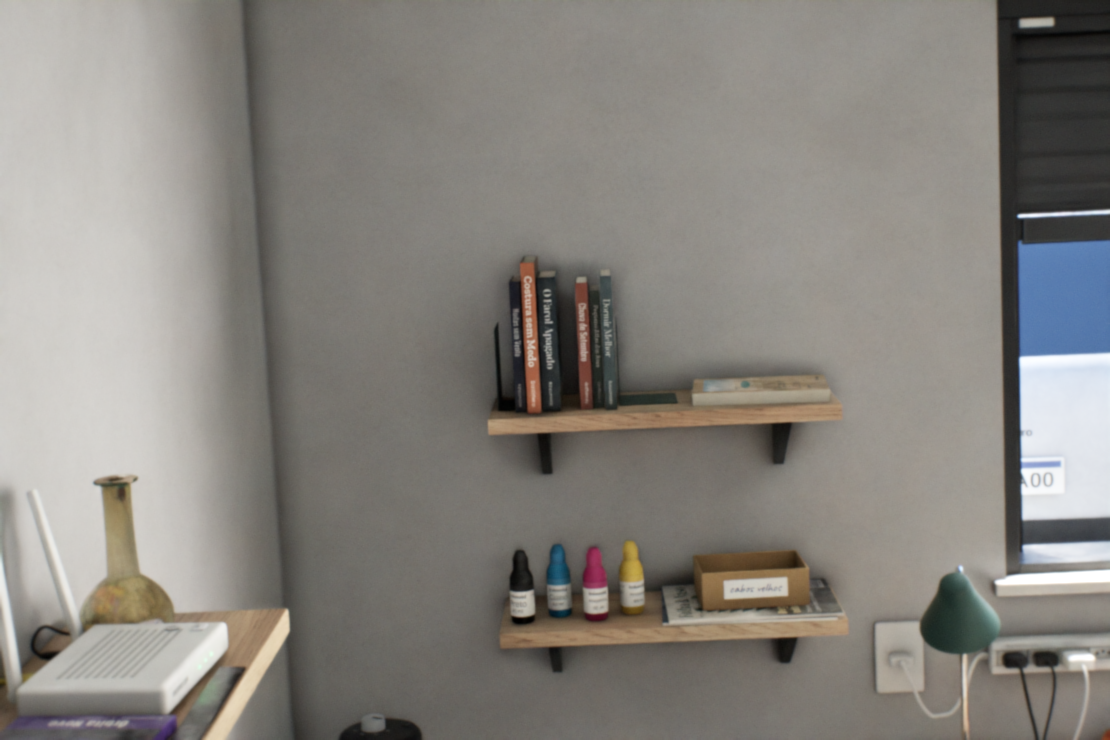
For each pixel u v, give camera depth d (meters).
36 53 1.768
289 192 2.871
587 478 2.923
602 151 2.853
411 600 2.956
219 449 2.514
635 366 2.898
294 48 2.841
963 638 2.698
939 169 2.847
